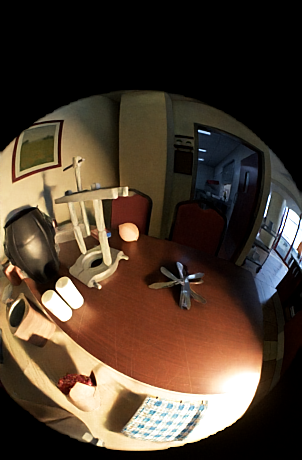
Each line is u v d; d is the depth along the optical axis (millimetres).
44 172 445
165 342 205
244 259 1401
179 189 1223
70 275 341
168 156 759
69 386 80
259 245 1130
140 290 305
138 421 61
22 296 155
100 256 384
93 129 448
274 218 1514
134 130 547
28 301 158
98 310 259
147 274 347
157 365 169
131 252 428
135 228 439
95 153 753
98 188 176
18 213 201
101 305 269
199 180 4396
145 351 192
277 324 553
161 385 135
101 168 972
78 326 224
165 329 227
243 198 1037
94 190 167
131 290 305
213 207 541
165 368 163
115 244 470
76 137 409
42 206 620
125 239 456
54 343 180
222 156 1582
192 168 926
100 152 794
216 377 122
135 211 787
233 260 1454
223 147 978
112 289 306
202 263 388
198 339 201
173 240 770
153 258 403
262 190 503
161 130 479
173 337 212
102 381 138
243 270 362
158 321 242
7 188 212
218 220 553
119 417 72
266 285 1134
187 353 181
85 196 171
